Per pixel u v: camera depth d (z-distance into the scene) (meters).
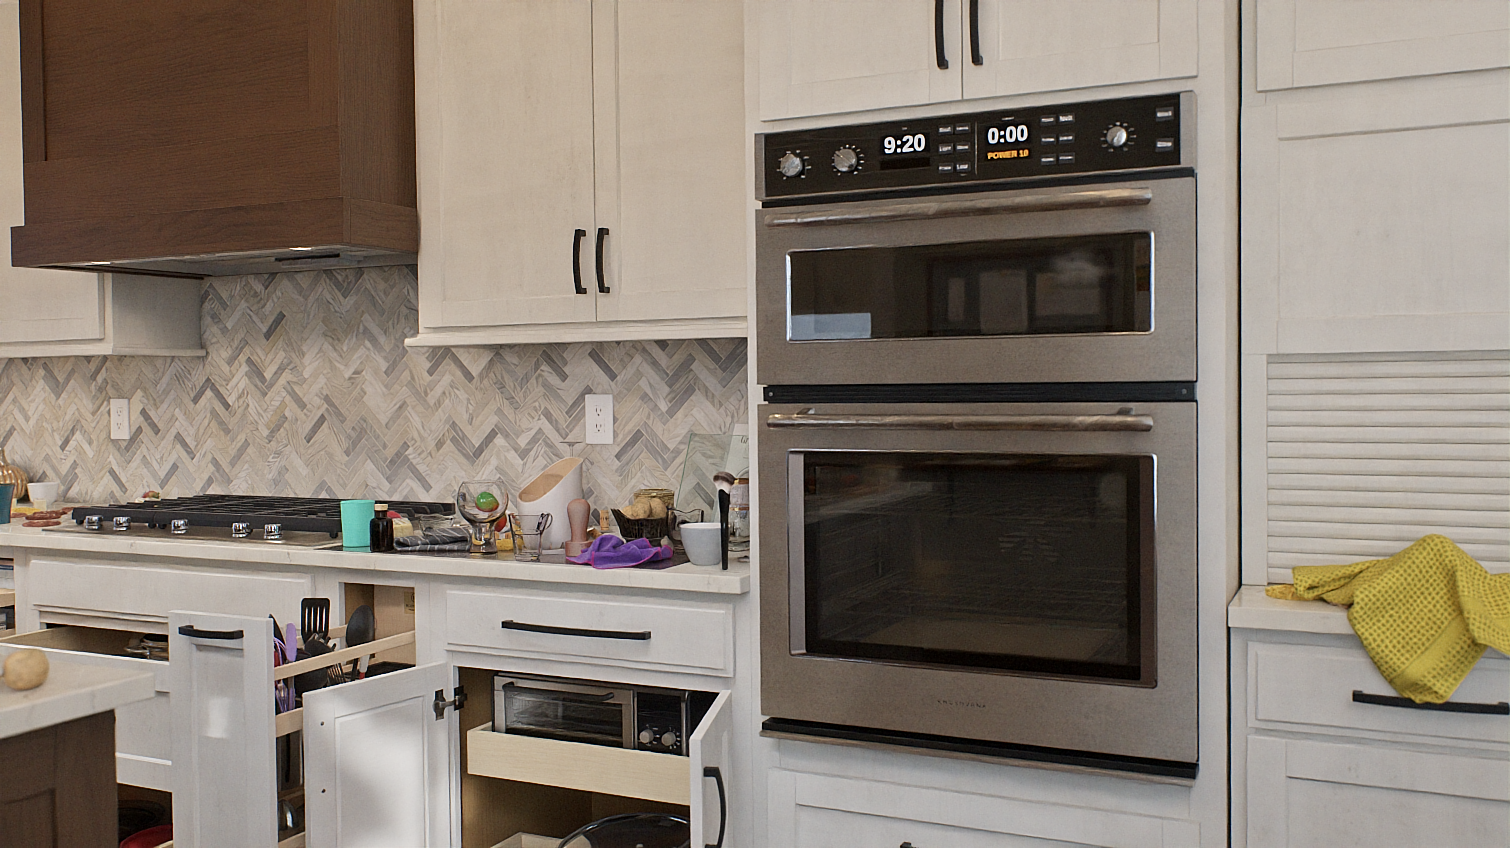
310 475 3.698
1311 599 2.089
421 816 2.670
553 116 2.951
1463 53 2.090
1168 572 2.074
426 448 3.520
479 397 3.440
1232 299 2.177
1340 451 2.203
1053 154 2.137
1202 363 2.091
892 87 2.279
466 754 2.854
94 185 3.244
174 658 2.490
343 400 3.640
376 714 2.577
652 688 2.606
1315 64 2.183
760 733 2.378
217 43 3.065
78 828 1.600
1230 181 2.148
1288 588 2.124
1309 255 2.203
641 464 3.235
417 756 2.661
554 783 2.655
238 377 3.806
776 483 2.362
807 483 2.354
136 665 2.743
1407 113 2.127
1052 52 2.168
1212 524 2.091
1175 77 2.078
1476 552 2.121
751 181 2.421
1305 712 2.020
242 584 2.969
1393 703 1.938
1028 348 2.160
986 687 2.206
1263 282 2.227
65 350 3.648
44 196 3.324
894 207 2.178
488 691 2.924
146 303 3.703
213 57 3.072
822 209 2.309
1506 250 2.080
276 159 2.986
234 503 3.479
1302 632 2.038
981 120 2.189
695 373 3.165
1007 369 2.176
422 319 3.140
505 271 3.019
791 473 2.351
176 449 3.922
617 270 2.880
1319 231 2.195
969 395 2.227
